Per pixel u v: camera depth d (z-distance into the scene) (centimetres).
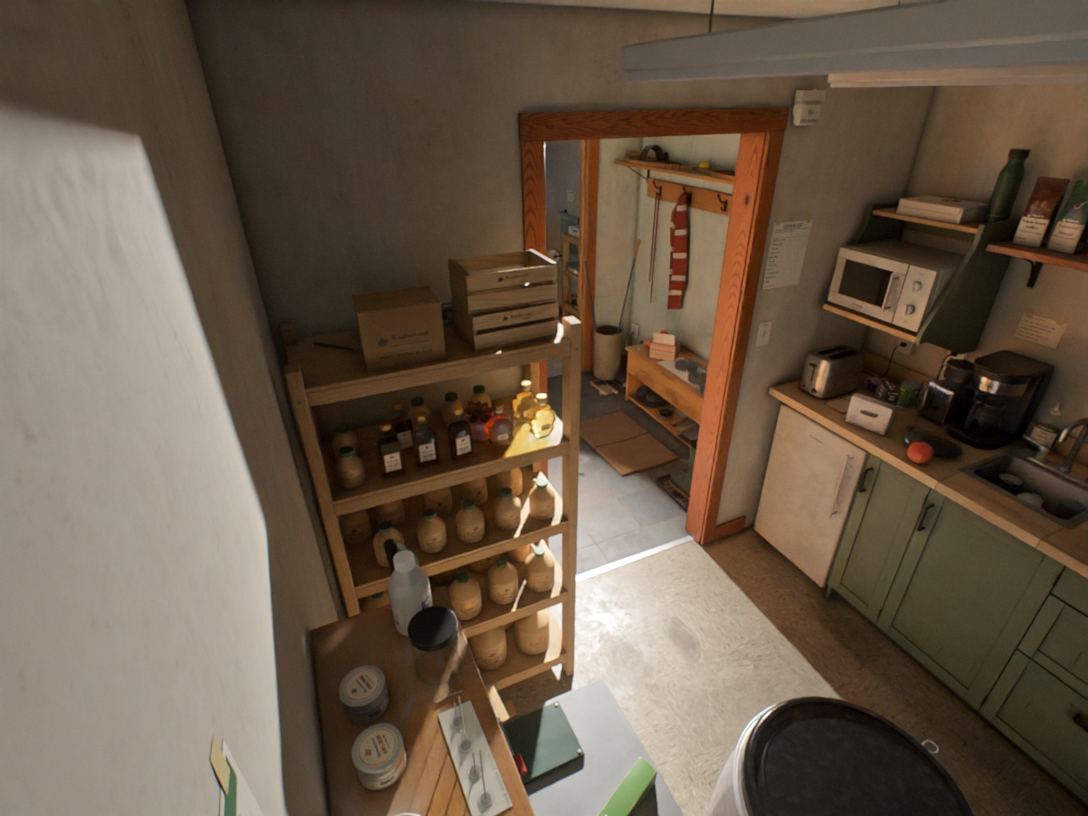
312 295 166.3
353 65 145.5
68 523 23.3
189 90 98.3
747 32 62.2
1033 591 183.0
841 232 245.8
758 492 306.7
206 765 32.7
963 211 212.4
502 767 75.1
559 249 594.0
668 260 424.5
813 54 55.6
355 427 190.7
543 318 168.7
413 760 76.0
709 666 239.5
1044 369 208.6
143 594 29.4
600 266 456.3
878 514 232.6
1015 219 212.0
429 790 72.6
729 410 264.2
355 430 186.9
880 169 239.0
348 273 167.8
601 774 121.0
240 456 67.7
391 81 150.6
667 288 433.1
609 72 173.6
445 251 177.0
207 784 32.1
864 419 233.7
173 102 77.1
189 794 29.3
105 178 38.9
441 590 102.4
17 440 20.9
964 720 217.0
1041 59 40.0
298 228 156.9
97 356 30.5
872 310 235.1
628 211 444.8
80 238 31.8
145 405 36.7
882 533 232.7
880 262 227.4
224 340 75.5
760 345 255.1
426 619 85.3
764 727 119.6
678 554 298.5
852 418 237.4
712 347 260.1
